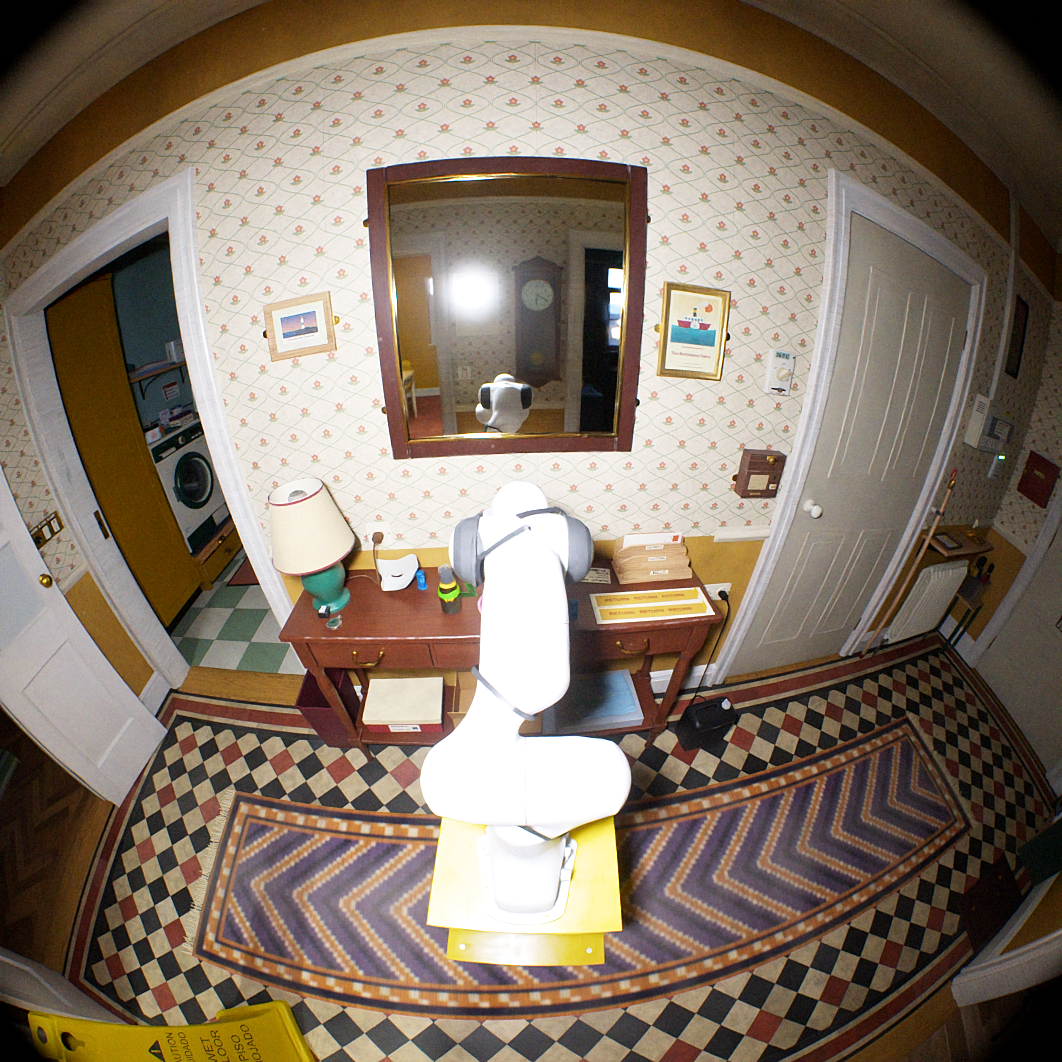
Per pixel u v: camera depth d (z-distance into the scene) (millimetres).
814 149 583
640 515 1236
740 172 665
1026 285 614
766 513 1263
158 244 1809
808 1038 385
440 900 516
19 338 579
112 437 1446
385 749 1523
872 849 918
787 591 1489
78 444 1205
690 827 1200
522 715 408
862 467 1180
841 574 1480
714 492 1205
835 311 852
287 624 1034
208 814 1119
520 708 408
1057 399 778
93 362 1204
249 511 1098
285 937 787
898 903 680
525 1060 525
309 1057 413
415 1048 537
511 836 451
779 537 1304
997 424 933
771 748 1440
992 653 1363
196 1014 398
